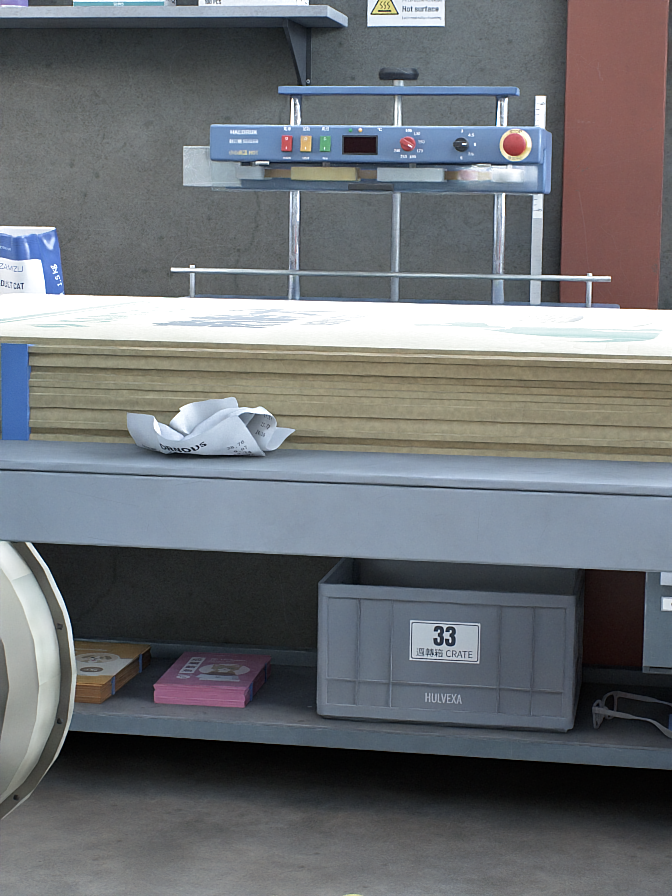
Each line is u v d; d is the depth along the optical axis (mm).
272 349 851
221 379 857
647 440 828
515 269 4010
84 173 4154
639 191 3916
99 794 3757
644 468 806
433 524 773
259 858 3401
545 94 3957
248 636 4208
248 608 4201
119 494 795
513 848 3474
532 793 3805
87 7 3882
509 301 3857
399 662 3620
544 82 3955
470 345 854
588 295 3617
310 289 4094
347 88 3725
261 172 3557
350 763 3993
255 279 4113
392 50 4004
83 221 4167
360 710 3636
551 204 3981
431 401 841
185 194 4119
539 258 3735
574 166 3934
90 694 3753
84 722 3697
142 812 3650
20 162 4177
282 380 852
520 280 4011
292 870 3342
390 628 3609
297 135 3496
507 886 3278
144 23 3994
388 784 3851
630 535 759
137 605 4246
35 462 800
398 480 773
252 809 3678
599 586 4025
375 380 846
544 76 3954
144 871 3326
